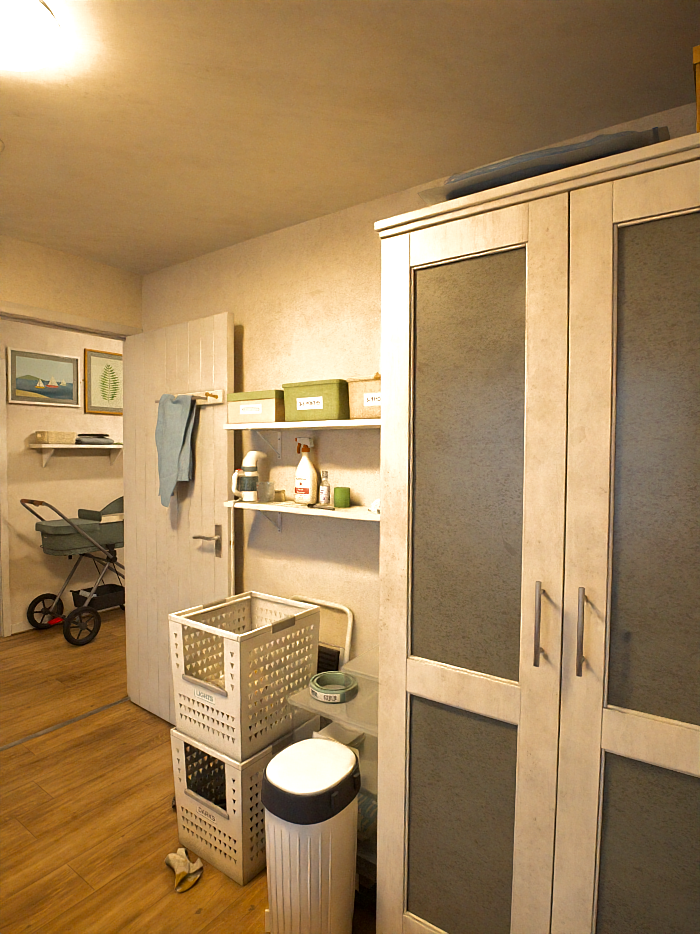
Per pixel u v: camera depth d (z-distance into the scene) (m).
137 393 2.806
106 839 1.879
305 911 1.346
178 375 2.579
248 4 1.125
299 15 1.156
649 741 1.010
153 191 1.976
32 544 4.094
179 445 2.438
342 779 1.397
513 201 1.133
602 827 1.073
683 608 0.983
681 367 0.976
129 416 2.860
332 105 1.475
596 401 1.052
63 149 1.683
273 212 2.161
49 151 1.693
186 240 2.451
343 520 2.170
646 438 1.013
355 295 2.107
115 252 2.595
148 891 1.652
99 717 2.764
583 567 1.075
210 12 1.145
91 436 4.410
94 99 1.438
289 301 2.310
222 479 2.394
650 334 1.004
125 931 1.504
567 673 1.098
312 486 2.164
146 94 1.421
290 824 1.340
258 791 1.715
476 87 1.392
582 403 1.068
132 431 2.845
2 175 1.837
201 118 1.532
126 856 1.799
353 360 2.121
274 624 1.752
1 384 3.872
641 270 1.009
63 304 2.591
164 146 1.676
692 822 0.978
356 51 1.266
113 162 1.768
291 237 2.294
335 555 2.199
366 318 2.079
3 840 1.854
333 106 1.479
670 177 0.964
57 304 2.567
